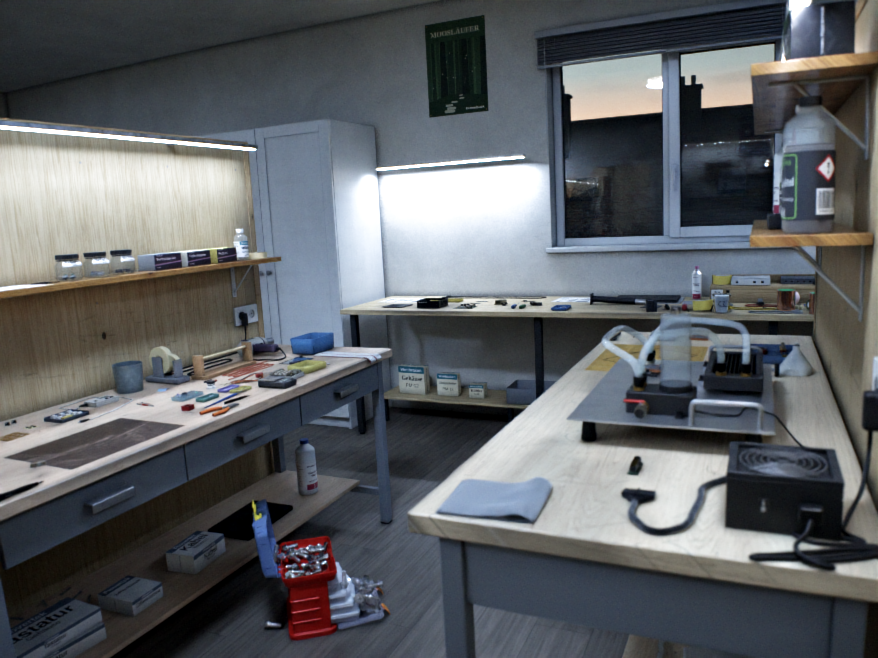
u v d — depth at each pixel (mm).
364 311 4244
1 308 2145
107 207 2500
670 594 979
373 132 4764
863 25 1278
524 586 1076
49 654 1859
